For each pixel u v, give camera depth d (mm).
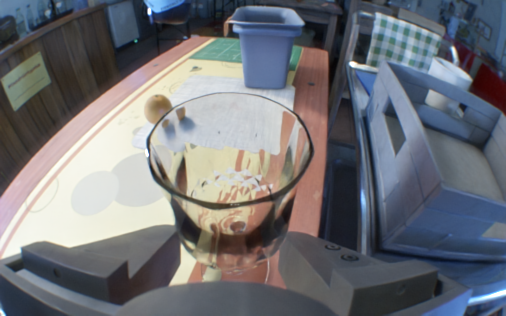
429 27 1069
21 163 862
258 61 392
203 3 4486
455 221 148
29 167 283
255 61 392
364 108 428
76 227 217
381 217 236
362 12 533
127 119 372
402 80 337
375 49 589
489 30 2408
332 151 799
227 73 501
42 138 991
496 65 1572
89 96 1287
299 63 561
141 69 541
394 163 238
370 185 284
